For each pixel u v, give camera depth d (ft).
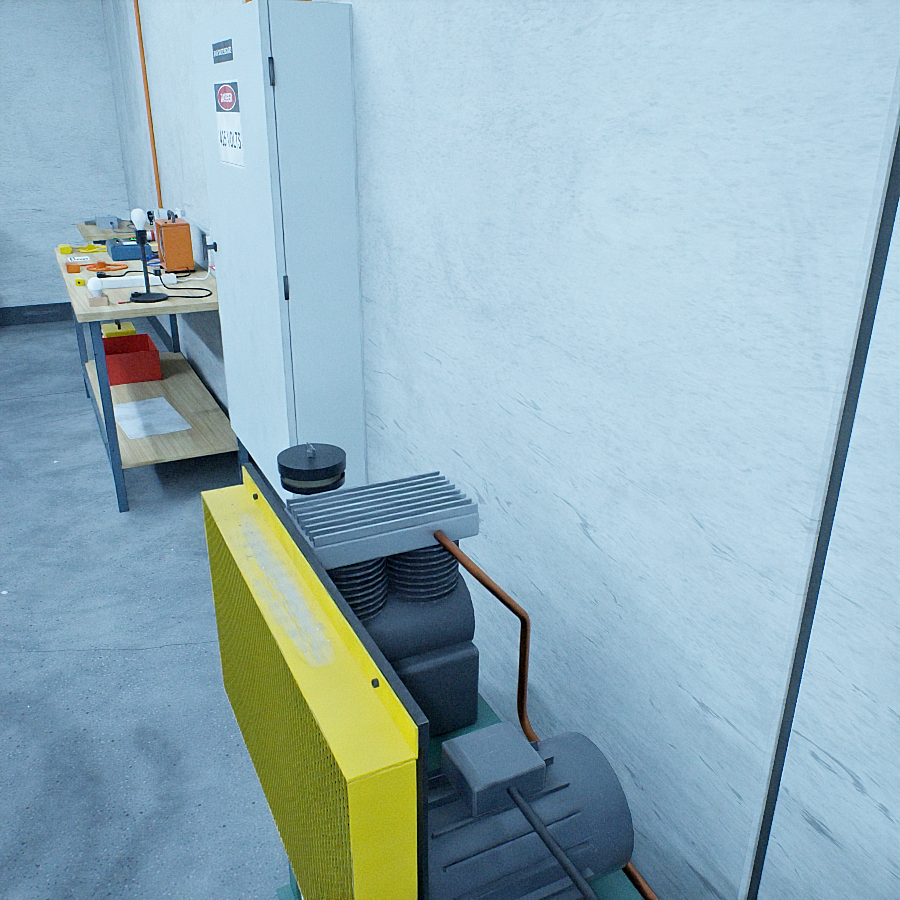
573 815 3.353
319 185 6.767
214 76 7.717
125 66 18.281
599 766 3.549
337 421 7.571
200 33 7.946
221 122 7.758
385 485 4.568
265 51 6.246
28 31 19.743
